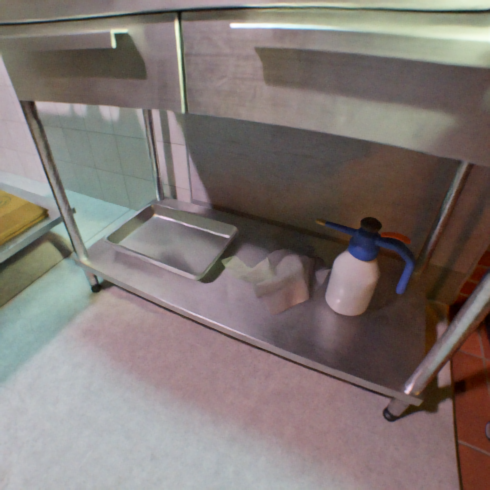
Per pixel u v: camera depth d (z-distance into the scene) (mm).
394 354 706
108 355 874
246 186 1146
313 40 300
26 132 1600
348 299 758
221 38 371
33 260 1215
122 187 1476
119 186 1483
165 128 1157
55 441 671
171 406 759
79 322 968
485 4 241
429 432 693
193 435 701
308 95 367
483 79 276
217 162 1142
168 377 826
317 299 856
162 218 1179
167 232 1105
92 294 1070
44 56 520
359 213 1001
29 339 903
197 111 450
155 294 867
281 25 305
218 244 1051
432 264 976
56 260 1217
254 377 831
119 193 1514
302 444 684
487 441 673
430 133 327
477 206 808
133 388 794
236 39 333
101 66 477
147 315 1002
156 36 406
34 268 1175
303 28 297
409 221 934
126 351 888
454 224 869
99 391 781
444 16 264
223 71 397
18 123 1588
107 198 1585
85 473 622
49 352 870
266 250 1030
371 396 777
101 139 1352
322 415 741
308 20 317
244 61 377
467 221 845
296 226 1148
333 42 293
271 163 1045
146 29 406
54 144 1539
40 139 723
